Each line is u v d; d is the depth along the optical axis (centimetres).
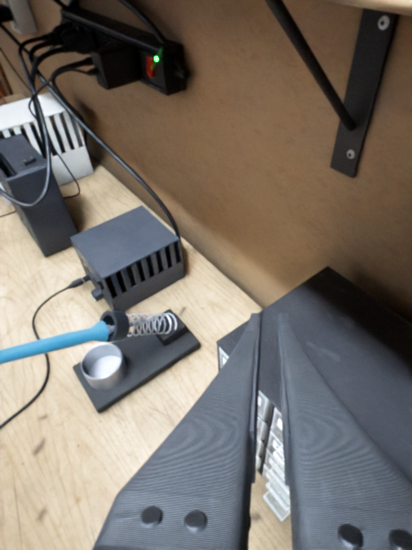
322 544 6.7
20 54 54.0
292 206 41.3
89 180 84.5
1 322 57.1
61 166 80.6
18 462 42.8
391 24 24.2
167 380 49.1
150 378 48.6
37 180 57.7
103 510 39.1
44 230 63.3
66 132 87.4
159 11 44.0
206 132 48.1
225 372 12.7
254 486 40.0
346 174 32.8
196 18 39.4
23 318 57.5
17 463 42.7
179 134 53.9
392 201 30.8
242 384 11.9
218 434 9.7
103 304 58.7
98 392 46.8
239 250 55.9
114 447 43.5
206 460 8.8
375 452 8.8
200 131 49.1
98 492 40.3
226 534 7.0
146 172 70.9
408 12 5.3
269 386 28.2
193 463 8.7
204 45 40.4
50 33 57.3
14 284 62.7
